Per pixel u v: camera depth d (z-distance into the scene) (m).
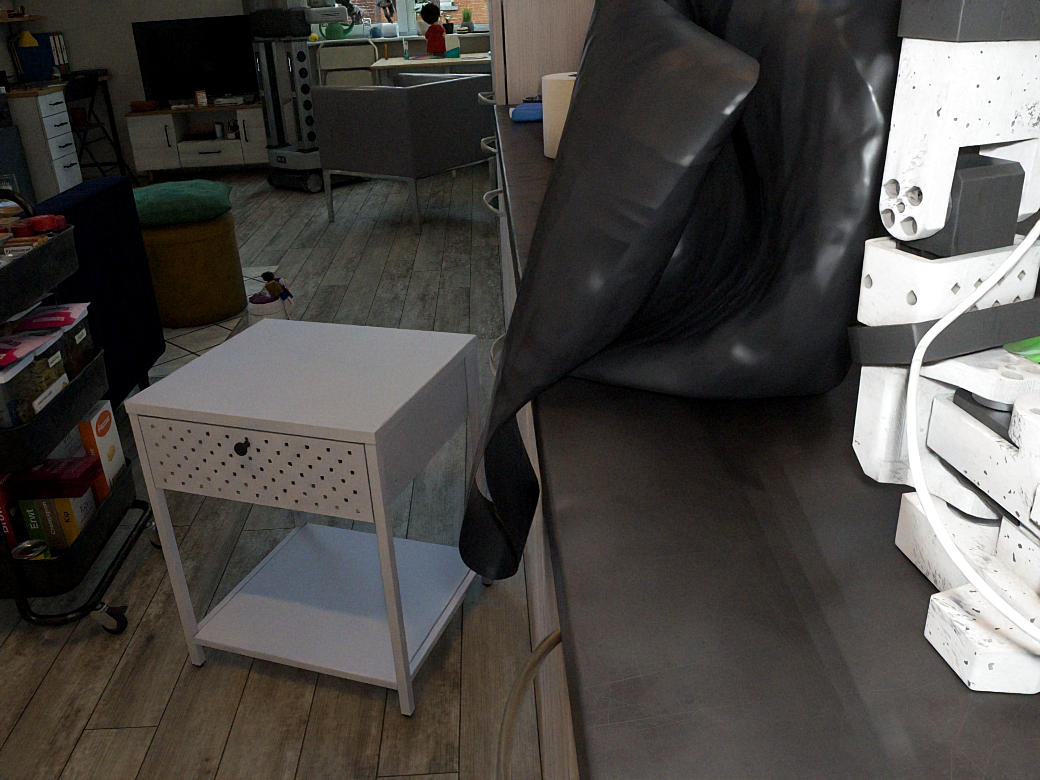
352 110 4.495
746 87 0.352
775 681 0.271
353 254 4.271
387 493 1.340
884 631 0.289
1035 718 0.251
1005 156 0.295
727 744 0.249
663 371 0.446
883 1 0.359
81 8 6.177
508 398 0.463
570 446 0.417
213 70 6.188
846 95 0.365
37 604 1.840
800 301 0.396
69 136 5.675
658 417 0.441
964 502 0.305
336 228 4.777
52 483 1.721
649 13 0.397
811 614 0.299
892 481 0.326
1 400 1.657
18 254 1.588
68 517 1.764
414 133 4.342
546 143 1.132
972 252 0.289
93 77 5.918
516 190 0.957
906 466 0.322
